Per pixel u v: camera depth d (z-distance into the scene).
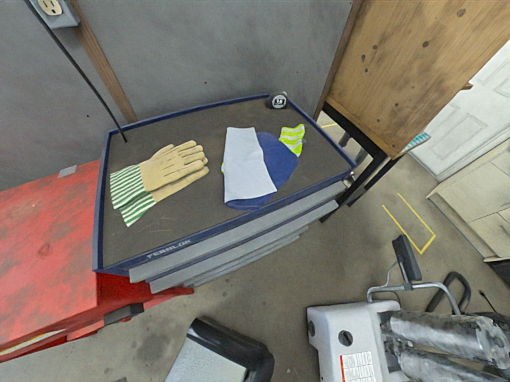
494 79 1.163
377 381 0.555
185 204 0.358
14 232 0.320
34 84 0.299
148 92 0.465
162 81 0.461
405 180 1.807
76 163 0.498
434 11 0.359
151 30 0.348
